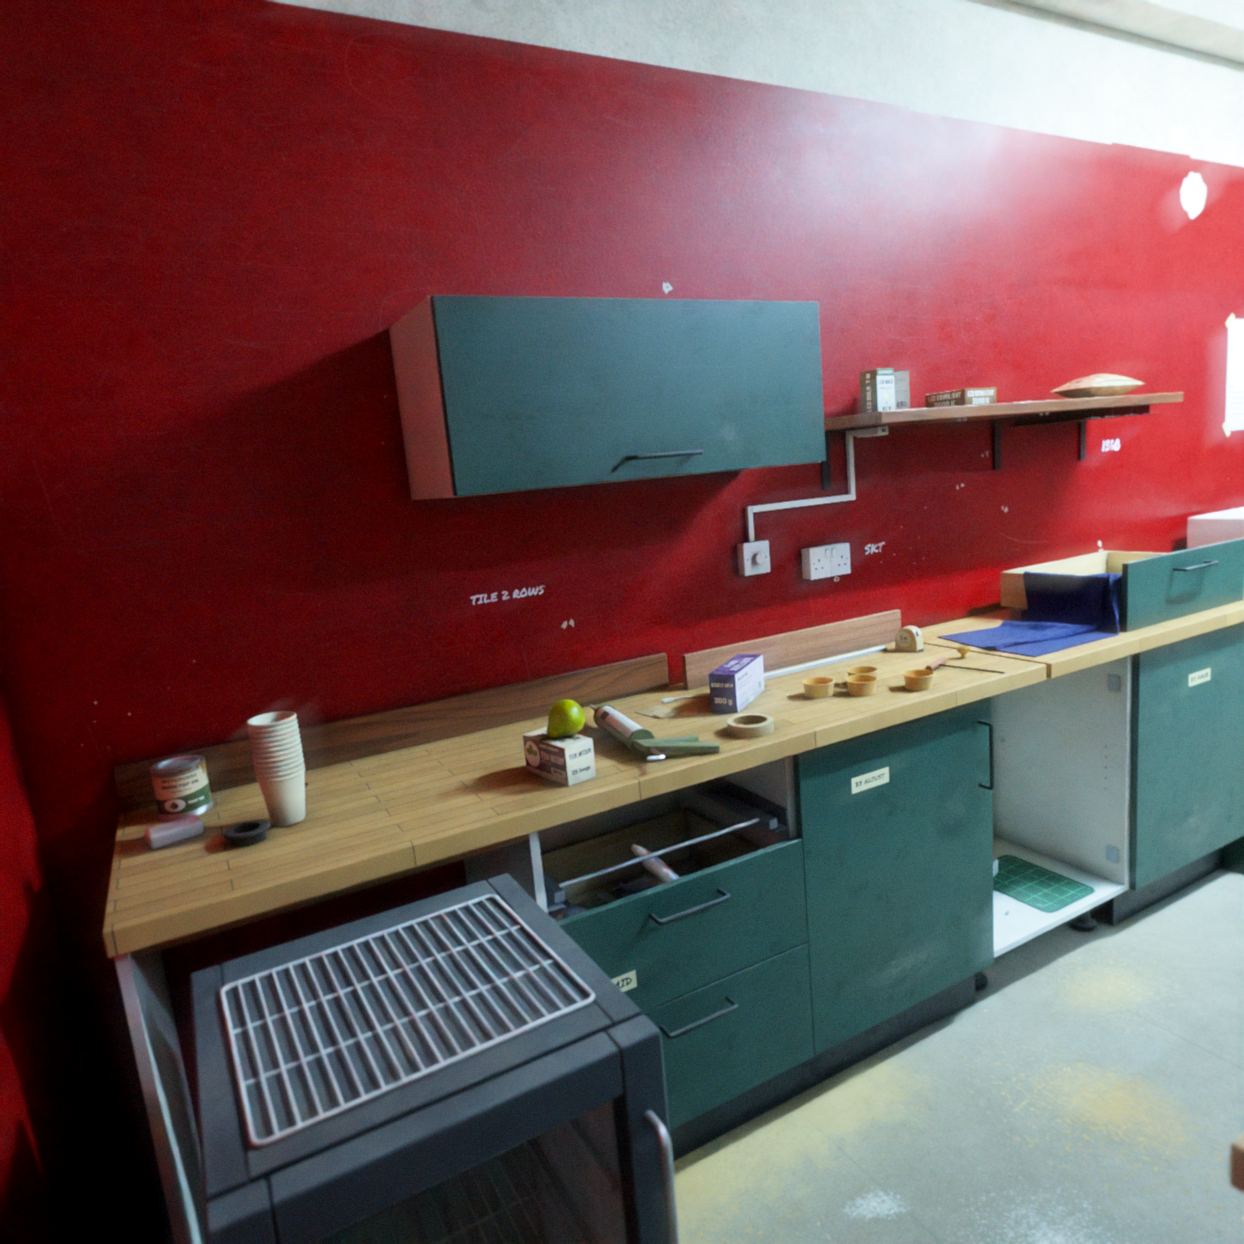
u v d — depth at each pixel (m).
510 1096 0.894
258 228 1.643
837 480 2.413
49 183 1.480
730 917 1.722
